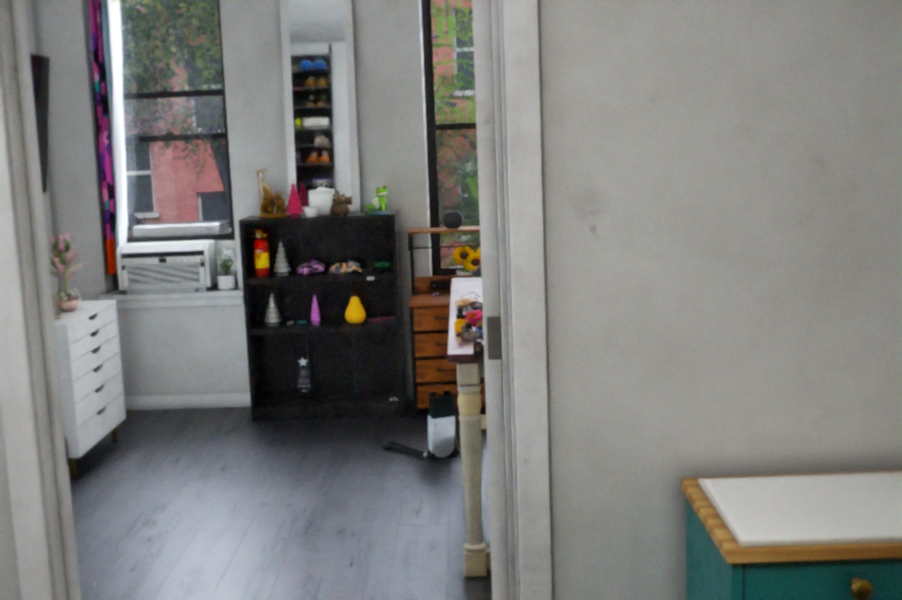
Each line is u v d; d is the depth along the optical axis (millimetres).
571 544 2070
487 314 2141
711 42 1922
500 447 2181
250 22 5616
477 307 4192
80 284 5844
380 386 5831
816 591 1684
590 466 2045
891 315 1990
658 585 2079
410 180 5725
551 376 2020
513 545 2124
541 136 1953
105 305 5098
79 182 5760
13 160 1978
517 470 2034
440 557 3713
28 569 2082
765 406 2021
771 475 2009
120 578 3636
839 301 1988
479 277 5308
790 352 2005
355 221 5693
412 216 5754
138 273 5771
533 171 1947
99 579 3633
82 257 5821
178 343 5884
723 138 1947
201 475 4728
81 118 5708
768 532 1710
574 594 2085
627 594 2083
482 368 3466
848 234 1969
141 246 5796
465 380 3432
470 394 3444
